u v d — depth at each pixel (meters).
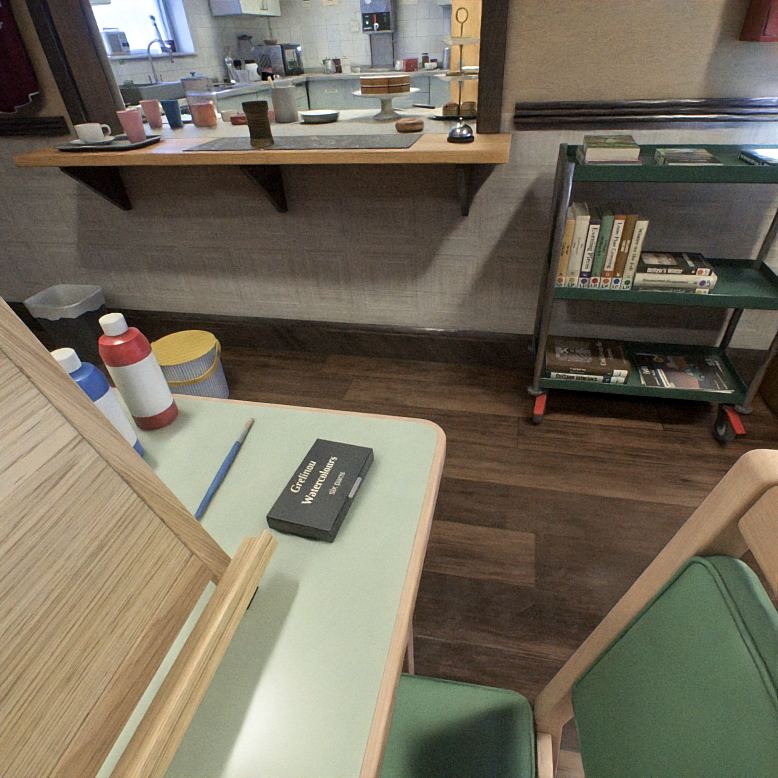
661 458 1.577
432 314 1.991
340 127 1.786
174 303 2.237
